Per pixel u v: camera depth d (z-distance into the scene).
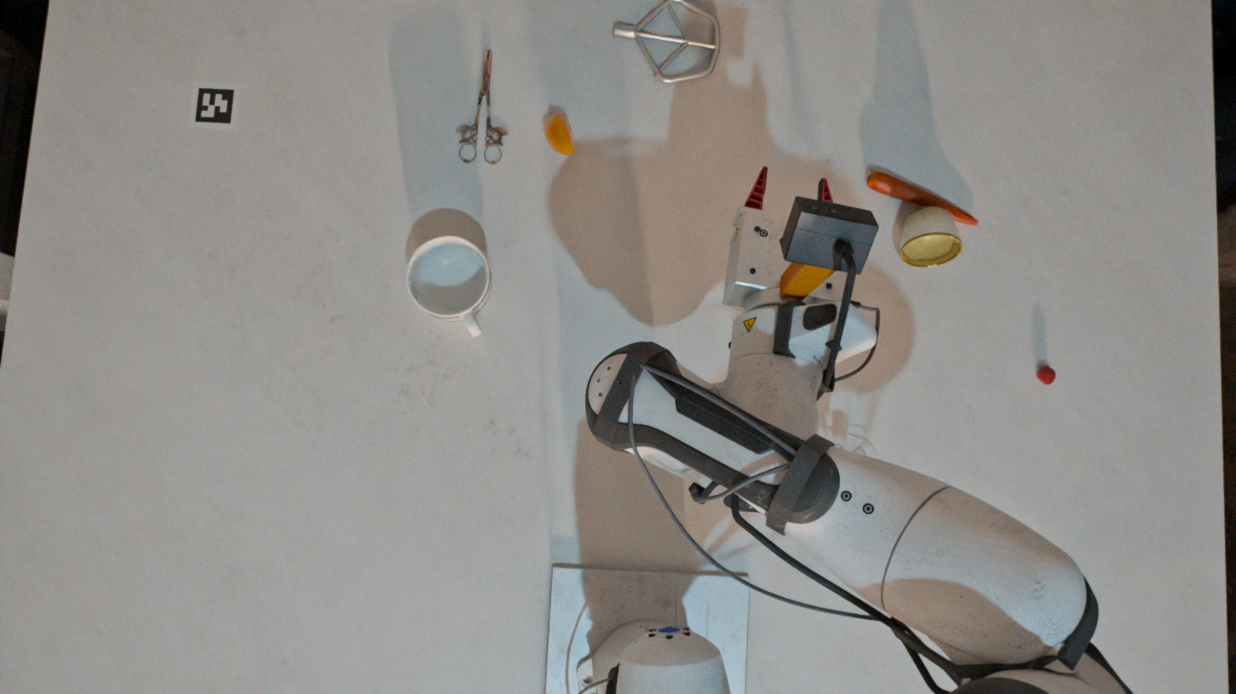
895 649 1.083
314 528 1.079
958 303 1.133
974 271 1.139
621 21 1.163
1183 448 1.121
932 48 1.171
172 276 1.108
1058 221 1.149
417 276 1.087
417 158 1.134
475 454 1.095
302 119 1.136
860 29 1.171
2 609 1.058
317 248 1.117
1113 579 1.100
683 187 1.140
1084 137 1.163
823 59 1.165
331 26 1.151
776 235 0.770
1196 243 1.152
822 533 0.592
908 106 1.161
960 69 1.169
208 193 1.121
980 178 1.153
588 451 1.099
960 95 1.165
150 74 1.137
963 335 1.129
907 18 1.175
